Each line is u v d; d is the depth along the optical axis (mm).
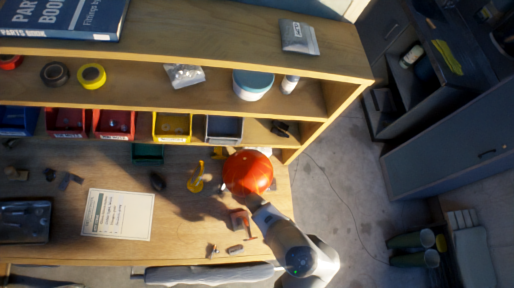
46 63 555
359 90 584
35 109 650
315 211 1886
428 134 1729
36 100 514
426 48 1633
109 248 734
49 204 727
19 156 763
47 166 778
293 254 527
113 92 571
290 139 854
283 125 848
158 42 442
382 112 2328
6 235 659
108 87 573
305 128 832
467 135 1441
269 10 553
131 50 421
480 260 1562
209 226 843
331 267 574
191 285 1479
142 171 860
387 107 2370
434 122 2004
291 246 536
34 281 1251
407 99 1895
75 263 690
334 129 2246
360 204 2004
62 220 727
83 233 729
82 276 1338
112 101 562
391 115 2346
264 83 615
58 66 544
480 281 1488
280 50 508
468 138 1434
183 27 471
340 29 591
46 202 715
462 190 1866
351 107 2409
